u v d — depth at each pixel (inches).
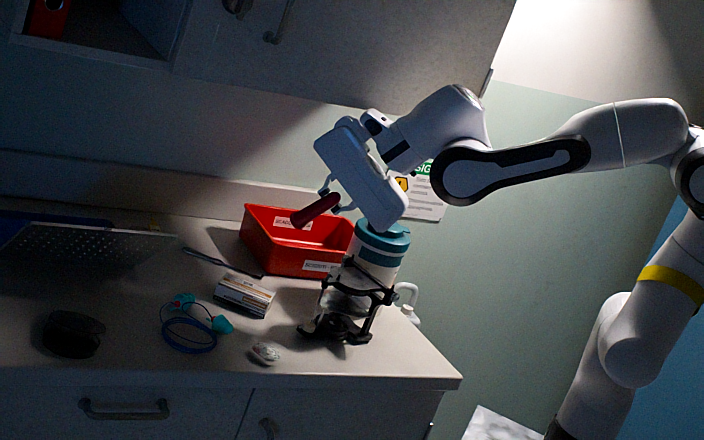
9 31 66.91
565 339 123.45
